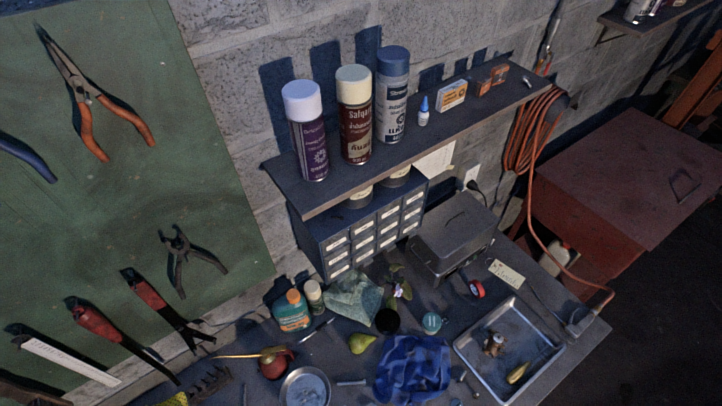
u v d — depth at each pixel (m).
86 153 0.538
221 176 0.710
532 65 1.214
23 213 0.540
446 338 1.194
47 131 0.492
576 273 2.061
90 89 0.463
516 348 1.168
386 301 1.253
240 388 1.107
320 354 1.167
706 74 1.629
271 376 1.088
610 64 1.612
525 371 1.108
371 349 1.175
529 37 1.097
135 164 0.593
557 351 1.133
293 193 0.732
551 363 1.103
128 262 0.711
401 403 1.068
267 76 0.671
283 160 0.793
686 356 1.962
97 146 0.511
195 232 0.763
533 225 2.524
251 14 0.584
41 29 0.423
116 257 0.687
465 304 1.268
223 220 0.788
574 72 1.444
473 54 0.989
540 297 1.280
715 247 2.393
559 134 1.802
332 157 0.797
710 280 2.243
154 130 0.576
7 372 0.709
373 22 0.735
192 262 0.815
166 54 0.517
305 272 1.208
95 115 0.513
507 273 1.340
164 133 0.589
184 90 0.564
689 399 1.831
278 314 1.095
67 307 0.694
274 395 1.093
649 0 1.161
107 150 0.553
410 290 1.216
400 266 1.271
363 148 0.748
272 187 0.861
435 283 1.263
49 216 0.565
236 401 1.084
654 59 1.930
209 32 0.564
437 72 0.948
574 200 1.544
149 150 0.592
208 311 0.968
